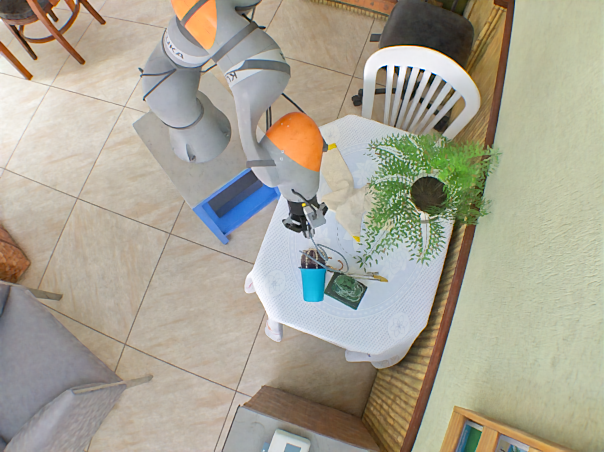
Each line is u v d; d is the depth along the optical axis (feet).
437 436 2.854
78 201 6.876
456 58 5.298
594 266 1.703
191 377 6.100
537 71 3.234
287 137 2.738
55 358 4.692
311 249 3.919
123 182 6.965
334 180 4.419
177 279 6.512
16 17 6.235
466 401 2.611
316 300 3.865
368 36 7.779
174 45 3.073
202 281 6.504
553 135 2.596
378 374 5.943
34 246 6.654
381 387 5.402
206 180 4.809
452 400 2.861
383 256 4.205
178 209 6.828
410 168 4.032
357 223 4.277
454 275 3.761
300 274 4.157
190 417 5.933
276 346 6.234
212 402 6.000
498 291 2.769
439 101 4.852
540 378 1.834
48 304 6.382
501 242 3.019
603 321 1.501
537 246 2.383
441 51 5.315
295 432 3.627
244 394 6.036
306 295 3.883
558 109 2.610
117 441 5.804
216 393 6.037
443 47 5.334
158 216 6.796
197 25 2.527
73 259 6.595
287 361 6.173
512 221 2.926
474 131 4.993
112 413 5.924
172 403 5.987
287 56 7.644
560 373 1.680
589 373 1.468
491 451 1.734
